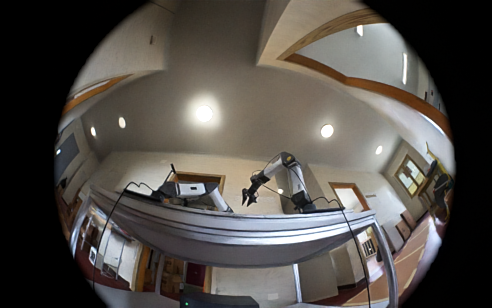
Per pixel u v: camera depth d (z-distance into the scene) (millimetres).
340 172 2770
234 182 2038
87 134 1290
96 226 552
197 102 1796
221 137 2296
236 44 1180
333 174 2642
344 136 2299
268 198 1867
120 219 343
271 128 2216
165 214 254
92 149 1774
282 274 1002
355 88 985
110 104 1221
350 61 1158
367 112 1826
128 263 605
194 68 1377
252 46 1219
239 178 2130
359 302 290
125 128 1796
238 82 1637
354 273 869
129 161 1979
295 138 2363
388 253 189
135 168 1859
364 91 874
